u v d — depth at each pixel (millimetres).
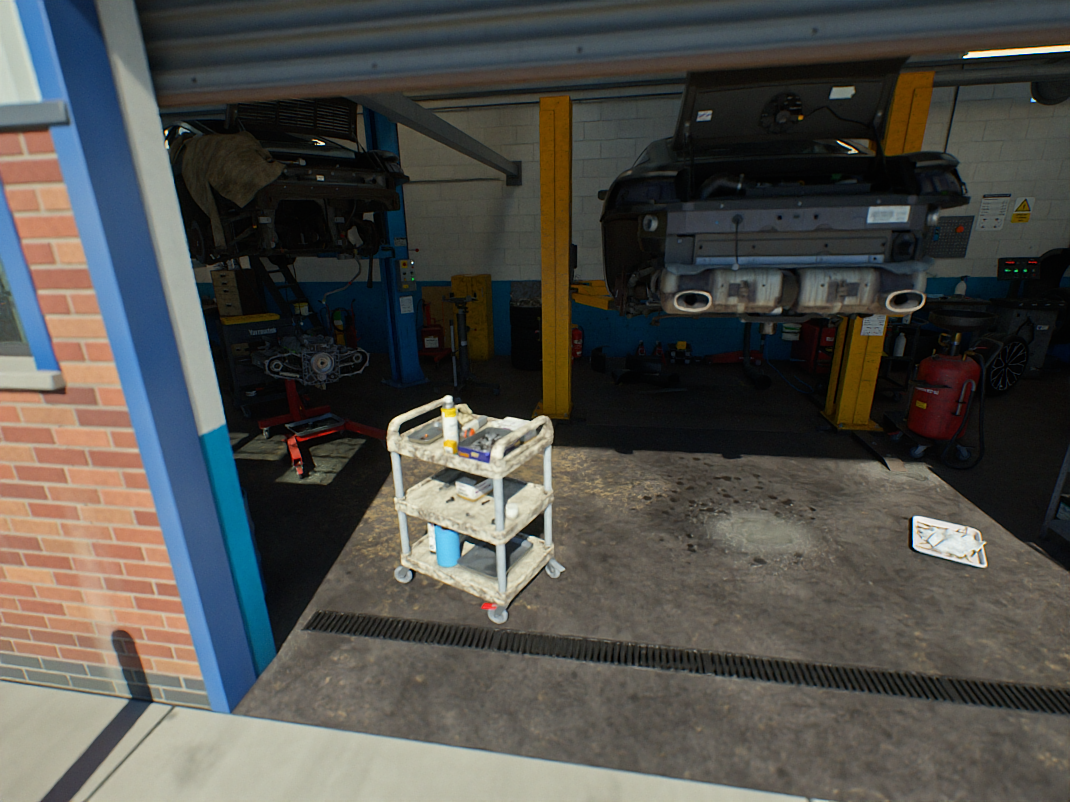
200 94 1670
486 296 7408
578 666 2261
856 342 4496
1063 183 6187
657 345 7417
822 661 2258
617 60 1453
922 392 4125
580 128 6853
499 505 2293
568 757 1871
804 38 1381
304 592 2770
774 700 2077
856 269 2287
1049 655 2263
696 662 2351
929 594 2650
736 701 2077
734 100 2555
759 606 2593
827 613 2536
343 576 2893
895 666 2224
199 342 1863
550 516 2741
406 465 4265
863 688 2122
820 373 6547
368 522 3431
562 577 2844
